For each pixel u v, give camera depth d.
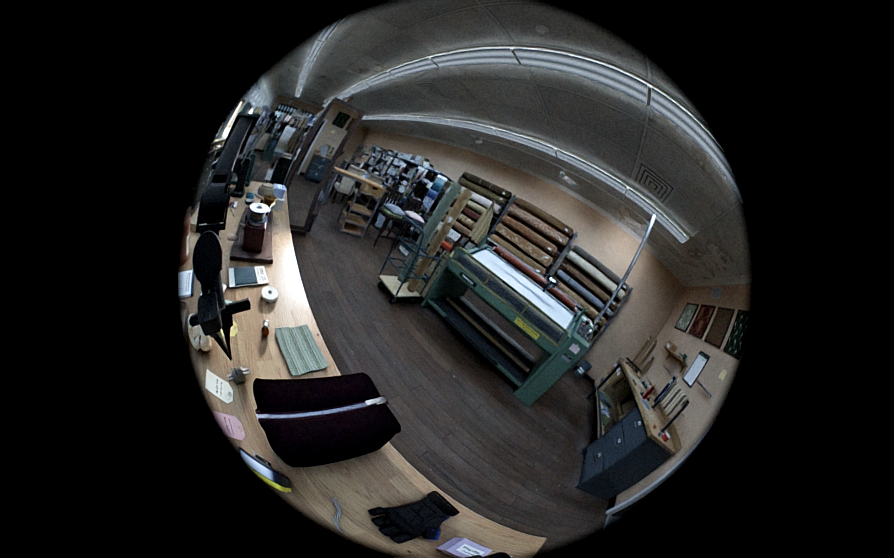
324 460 0.138
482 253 2.880
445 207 2.370
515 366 2.367
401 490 0.198
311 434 0.139
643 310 3.035
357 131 8.106
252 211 0.334
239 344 0.203
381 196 3.332
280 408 0.136
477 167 5.044
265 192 0.492
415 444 1.023
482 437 1.337
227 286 0.249
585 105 1.265
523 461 1.204
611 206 3.059
